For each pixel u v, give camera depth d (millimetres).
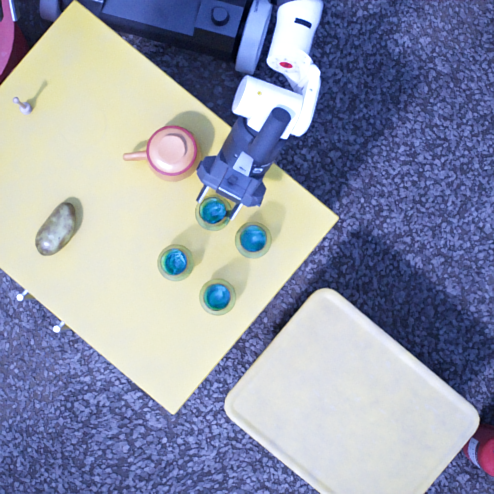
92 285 2201
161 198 2207
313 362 2829
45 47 2219
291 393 2826
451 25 3223
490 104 3214
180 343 2196
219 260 2202
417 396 2825
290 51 1947
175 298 2200
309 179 3208
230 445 3180
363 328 2832
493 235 3200
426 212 3203
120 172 2209
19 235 2205
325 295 2833
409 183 3207
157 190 2208
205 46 3048
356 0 3227
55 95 2215
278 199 2206
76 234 2205
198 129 2212
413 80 3218
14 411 3186
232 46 3029
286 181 2207
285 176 2208
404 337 3190
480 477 3174
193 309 2199
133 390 3187
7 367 3191
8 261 2203
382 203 3205
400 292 3195
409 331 3191
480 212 3203
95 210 2207
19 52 2981
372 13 3225
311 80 1946
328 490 2814
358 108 3215
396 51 3221
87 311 2199
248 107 1915
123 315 2199
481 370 3186
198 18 3012
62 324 2295
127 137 2212
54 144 2212
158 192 2207
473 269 3197
